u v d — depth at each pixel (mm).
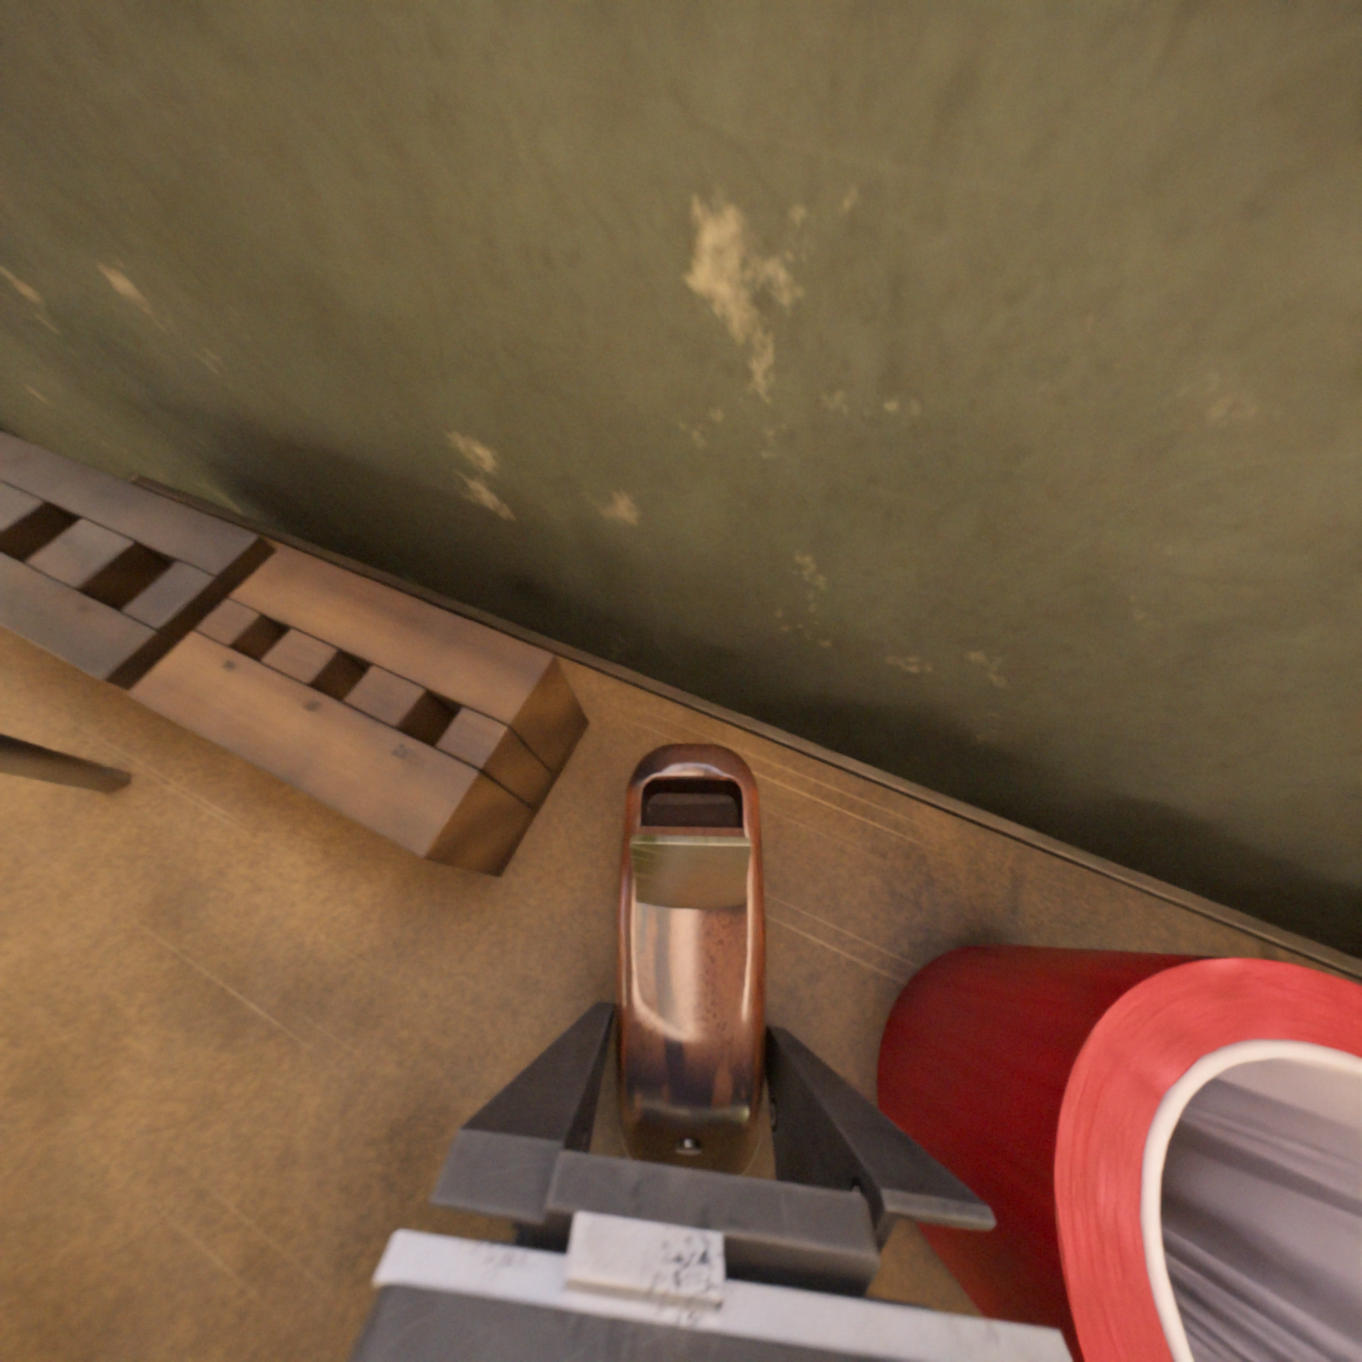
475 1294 66
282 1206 171
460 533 291
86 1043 196
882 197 96
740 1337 65
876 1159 91
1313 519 109
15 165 193
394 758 171
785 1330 67
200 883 222
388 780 167
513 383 176
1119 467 117
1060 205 87
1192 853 242
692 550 212
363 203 144
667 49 92
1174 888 202
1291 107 70
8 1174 178
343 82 120
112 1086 189
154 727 260
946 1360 66
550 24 96
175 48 130
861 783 230
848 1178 94
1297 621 129
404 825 160
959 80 81
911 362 117
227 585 220
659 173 108
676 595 247
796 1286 76
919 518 152
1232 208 80
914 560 166
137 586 233
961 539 151
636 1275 67
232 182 157
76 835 235
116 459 468
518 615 361
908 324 111
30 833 236
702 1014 152
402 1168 175
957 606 174
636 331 140
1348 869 202
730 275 119
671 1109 144
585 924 208
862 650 219
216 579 214
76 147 172
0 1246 170
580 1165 77
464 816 170
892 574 175
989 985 148
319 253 165
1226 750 177
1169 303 92
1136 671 165
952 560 159
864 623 203
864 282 108
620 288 132
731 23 86
